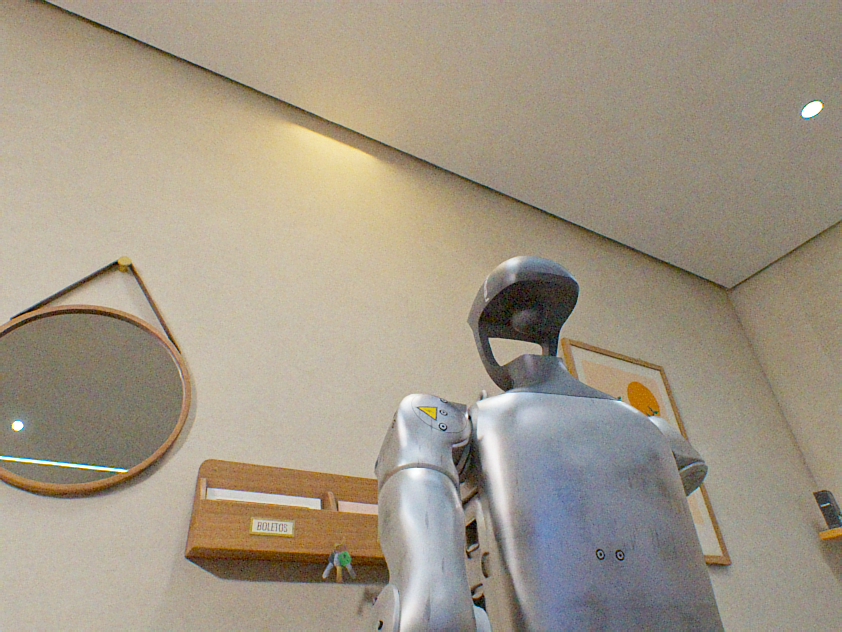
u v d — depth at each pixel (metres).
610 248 2.418
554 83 1.760
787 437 2.327
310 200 1.631
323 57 1.646
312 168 1.710
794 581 1.838
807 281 2.468
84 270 1.174
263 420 1.200
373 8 1.537
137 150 1.410
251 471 1.117
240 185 1.524
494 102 1.805
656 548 0.453
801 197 2.248
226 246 1.392
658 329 2.258
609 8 1.574
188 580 0.974
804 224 2.386
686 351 2.279
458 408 0.522
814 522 2.087
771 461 2.162
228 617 0.975
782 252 2.537
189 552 0.961
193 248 1.340
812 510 2.125
